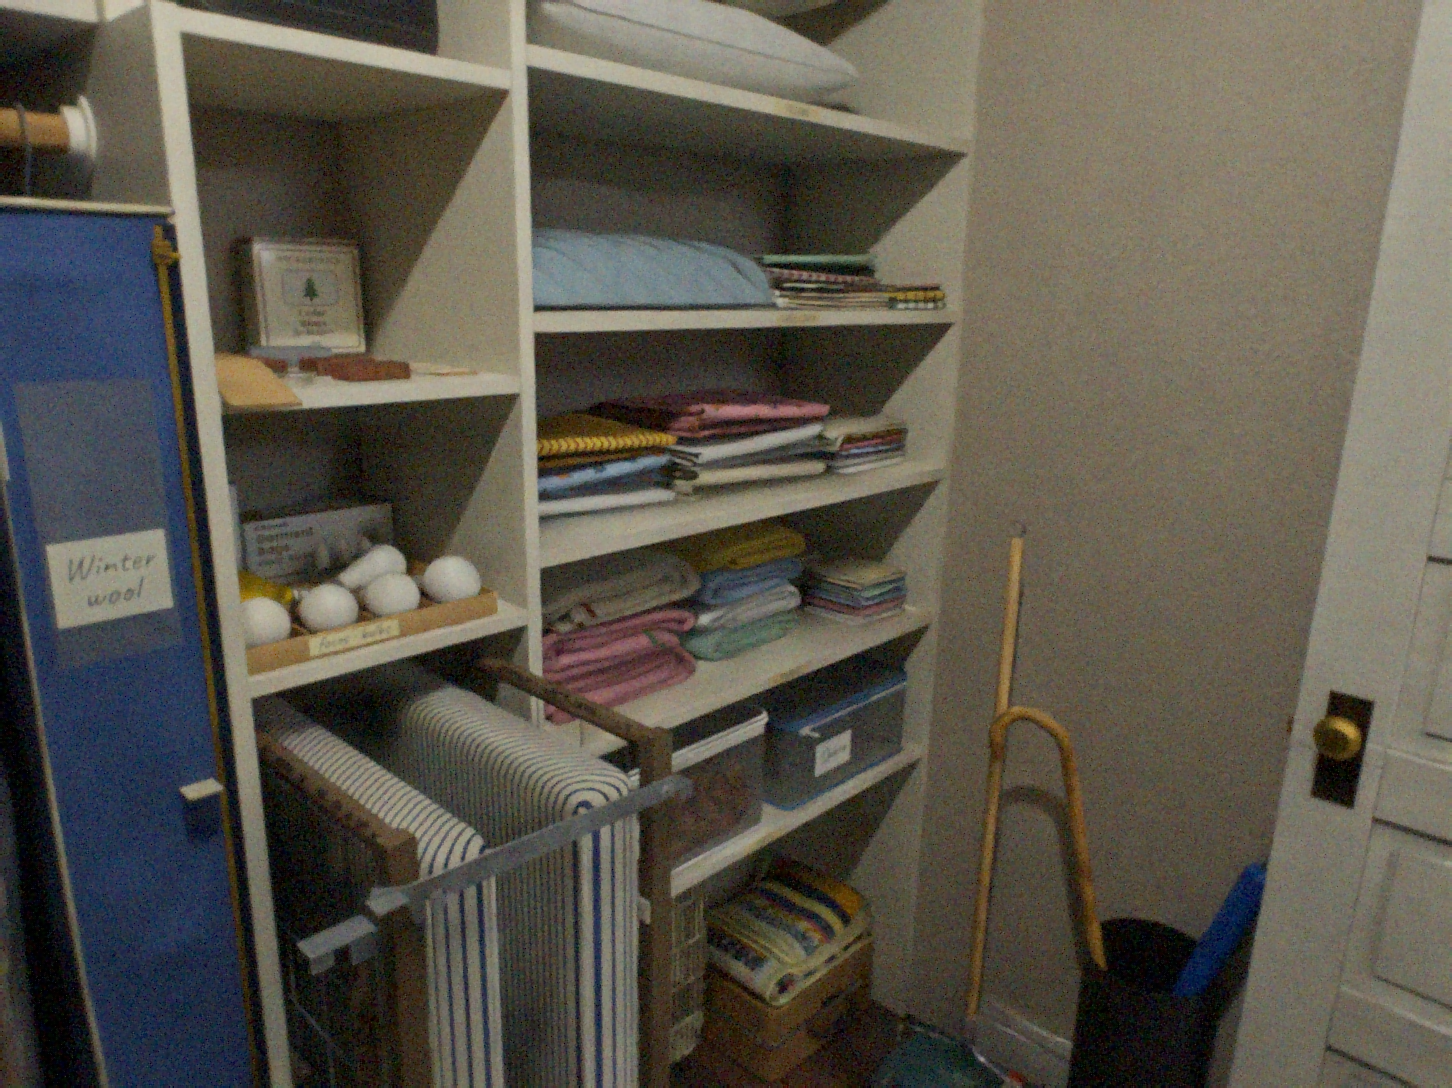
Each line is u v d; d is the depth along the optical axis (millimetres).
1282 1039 1467
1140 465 1629
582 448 1331
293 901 1069
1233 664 1581
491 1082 965
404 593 1131
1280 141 1415
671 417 1528
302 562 1320
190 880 814
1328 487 1448
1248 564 1541
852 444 1770
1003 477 1801
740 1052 2008
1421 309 1203
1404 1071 1360
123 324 700
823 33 1877
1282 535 1501
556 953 1051
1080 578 1733
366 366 1057
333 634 1063
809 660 1669
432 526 1350
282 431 1368
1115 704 1728
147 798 777
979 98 1704
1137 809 1733
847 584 1841
